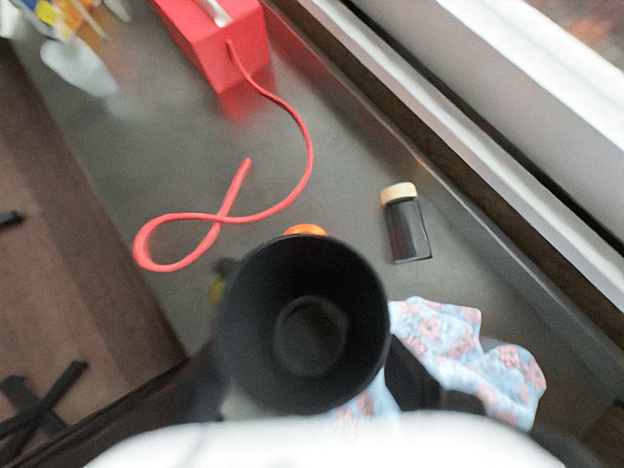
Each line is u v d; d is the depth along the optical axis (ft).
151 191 1.200
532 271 0.920
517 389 0.873
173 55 1.418
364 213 1.158
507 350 0.927
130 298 3.922
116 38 1.457
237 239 1.133
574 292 0.992
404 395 0.295
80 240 4.179
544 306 0.968
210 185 1.204
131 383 3.610
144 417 0.211
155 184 1.209
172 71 1.388
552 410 0.944
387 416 0.751
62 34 1.421
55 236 4.202
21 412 3.530
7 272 4.052
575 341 0.947
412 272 1.085
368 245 1.118
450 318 0.936
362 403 0.838
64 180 4.473
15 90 5.009
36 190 4.428
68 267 4.062
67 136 1.286
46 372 3.661
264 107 1.319
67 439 1.620
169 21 1.174
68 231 4.222
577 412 0.942
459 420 0.199
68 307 3.898
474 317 0.989
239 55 1.238
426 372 0.257
